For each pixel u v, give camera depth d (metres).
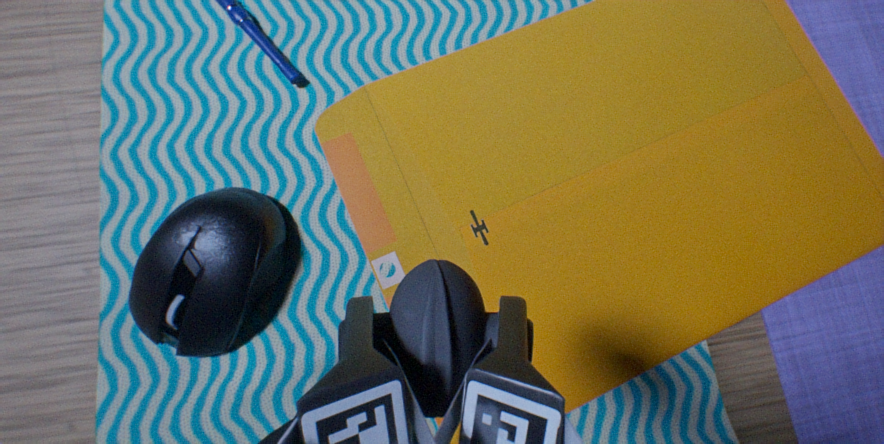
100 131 0.285
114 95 0.290
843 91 0.335
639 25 0.326
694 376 0.286
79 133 0.285
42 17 0.298
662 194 0.301
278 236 0.264
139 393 0.257
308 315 0.273
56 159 0.280
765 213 0.304
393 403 0.083
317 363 0.262
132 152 0.284
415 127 0.299
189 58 0.300
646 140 0.307
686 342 0.286
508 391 0.081
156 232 0.247
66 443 0.250
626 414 0.277
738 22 0.334
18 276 0.265
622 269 0.289
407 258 0.285
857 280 0.306
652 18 0.328
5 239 0.269
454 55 0.314
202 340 0.251
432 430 0.267
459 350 0.099
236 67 0.301
